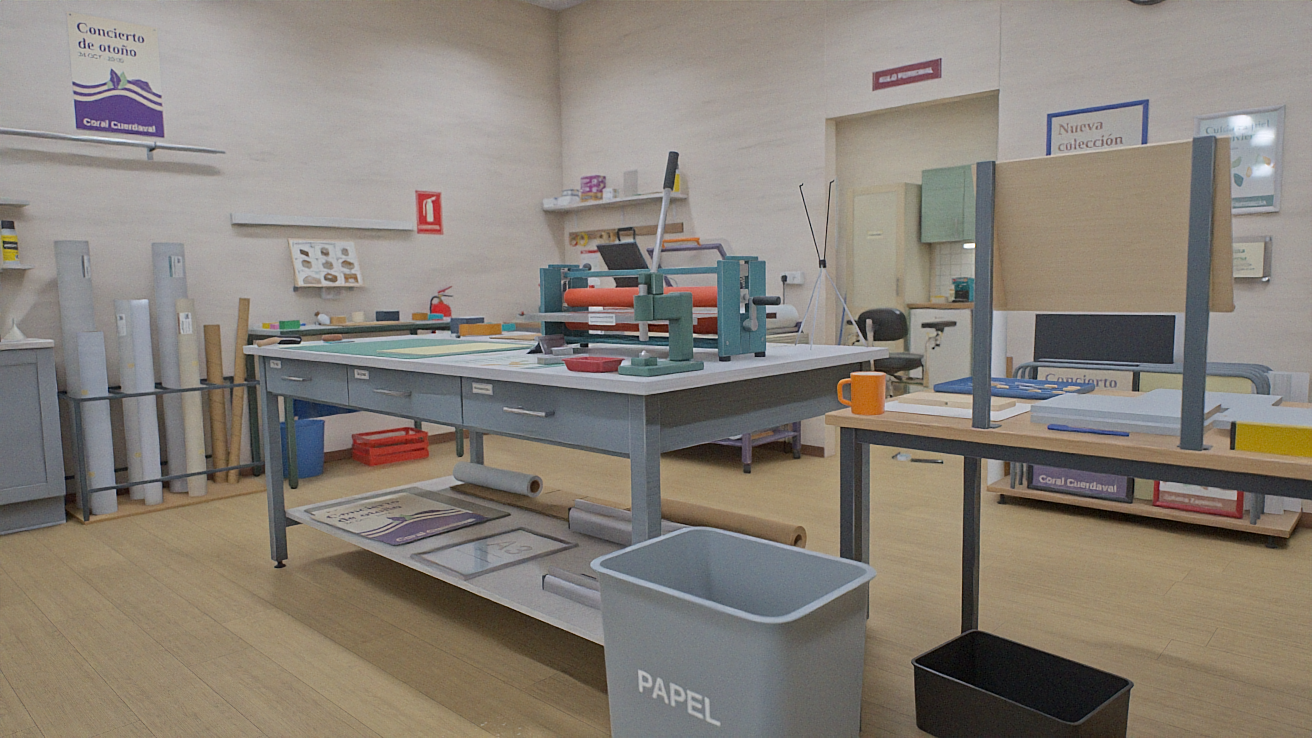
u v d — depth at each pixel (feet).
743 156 18.189
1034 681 6.971
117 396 13.579
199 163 15.785
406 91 18.826
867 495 8.627
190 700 7.509
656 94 19.763
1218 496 11.644
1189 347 4.769
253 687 7.733
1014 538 11.734
